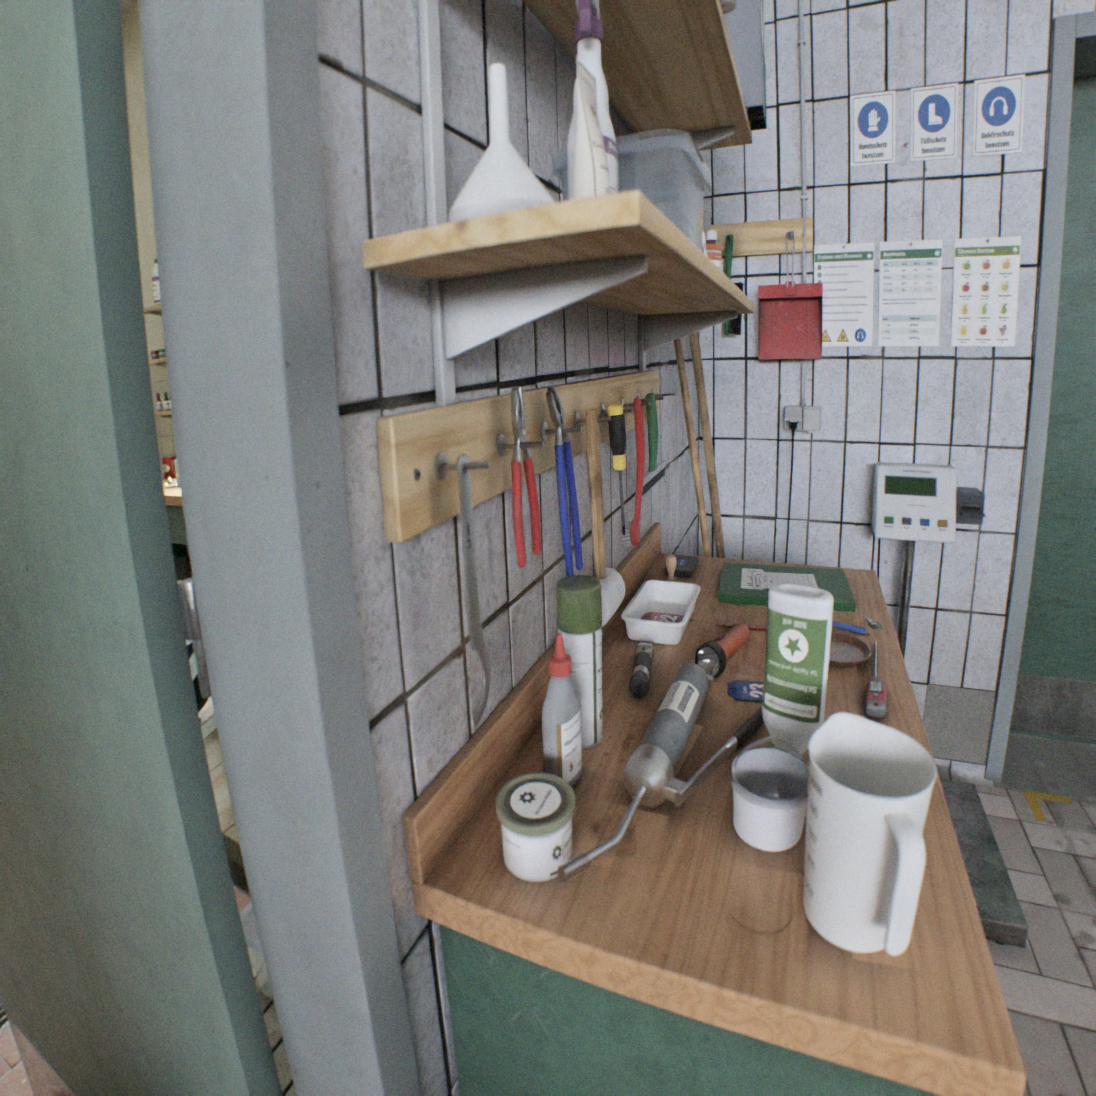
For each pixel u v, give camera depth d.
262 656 0.518
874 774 0.565
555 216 0.433
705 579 1.451
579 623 0.814
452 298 0.633
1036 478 1.835
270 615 0.502
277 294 0.434
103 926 0.729
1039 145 1.670
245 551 0.502
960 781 2.082
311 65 0.443
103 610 0.549
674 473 1.910
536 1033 0.628
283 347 0.442
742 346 2.206
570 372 1.037
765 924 0.550
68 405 0.514
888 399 2.016
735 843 0.656
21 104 0.473
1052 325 1.737
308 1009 0.611
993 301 1.806
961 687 2.068
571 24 0.834
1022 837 1.789
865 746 0.571
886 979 0.478
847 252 1.981
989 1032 0.423
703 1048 0.536
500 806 0.642
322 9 0.462
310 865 0.549
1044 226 1.697
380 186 0.551
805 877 0.552
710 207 2.159
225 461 0.493
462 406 0.670
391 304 0.579
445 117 0.643
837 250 1.994
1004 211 1.748
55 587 0.593
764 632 1.157
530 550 0.909
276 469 0.466
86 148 0.439
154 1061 0.752
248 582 0.508
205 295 0.470
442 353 0.644
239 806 0.585
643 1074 0.574
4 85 0.481
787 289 2.012
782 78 1.962
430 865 0.644
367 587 0.567
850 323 2.021
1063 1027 1.241
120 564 0.517
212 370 0.481
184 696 0.558
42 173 0.474
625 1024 0.571
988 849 1.653
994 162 1.734
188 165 0.454
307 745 0.513
